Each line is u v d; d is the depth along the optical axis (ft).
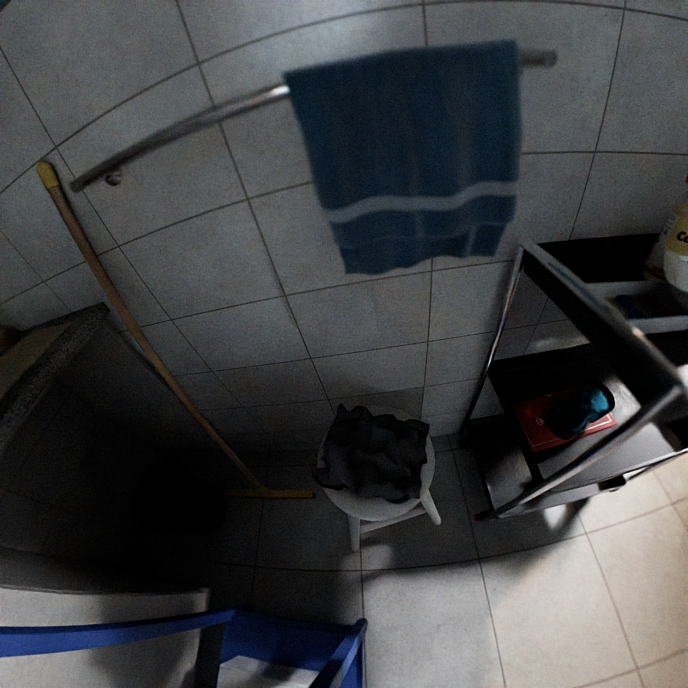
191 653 1.586
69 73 0.723
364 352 2.087
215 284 1.614
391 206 1.010
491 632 1.669
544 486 1.207
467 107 0.738
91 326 1.535
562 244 1.267
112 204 1.190
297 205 1.280
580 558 1.862
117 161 0.835
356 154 0.893
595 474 1.318
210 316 1.805
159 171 1.103
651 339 0.830
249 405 2.681
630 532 1.833
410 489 1.538
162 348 2.048
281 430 3.103
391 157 0.869
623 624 1.331
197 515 2.519
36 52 0.627
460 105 0.727
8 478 1.648
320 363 2.181
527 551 2.082
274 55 0.806
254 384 2.402
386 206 1.017
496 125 0.764
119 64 0.747
